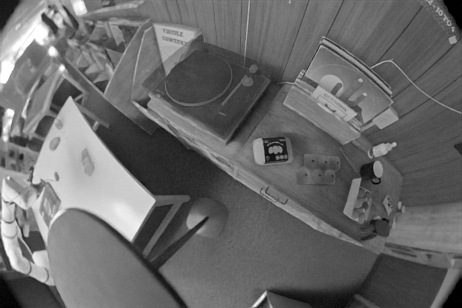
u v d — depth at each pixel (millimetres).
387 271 796
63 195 664
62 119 836
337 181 558
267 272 1169
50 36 1601
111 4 579
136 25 673
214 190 1389
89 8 716
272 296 993
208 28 633
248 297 1093
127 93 970
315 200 542
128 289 126
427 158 330
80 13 776
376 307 578
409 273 491
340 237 827
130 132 1560
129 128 1574
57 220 146
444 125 180
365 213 472
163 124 977
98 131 1583
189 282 1145
